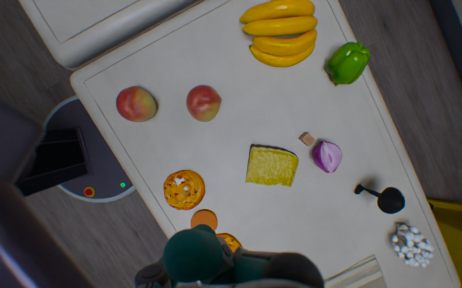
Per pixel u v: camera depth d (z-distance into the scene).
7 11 1.139
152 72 0.545
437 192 1.429
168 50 0.544
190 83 0.553
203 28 0.545
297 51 0.504
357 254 0.632
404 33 1.310
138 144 0.558
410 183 0.627
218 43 0.549
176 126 0.560
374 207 0.622
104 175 1.025
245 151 0.578
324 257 0.626
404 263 0.648
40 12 0.512
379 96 0.598
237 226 0.597
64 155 0.875
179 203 0.561
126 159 0.562
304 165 0.595
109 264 1.312
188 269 0.069
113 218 1.287
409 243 0.568
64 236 1.276
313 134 0.589
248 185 0.588
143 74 0.544
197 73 0.552
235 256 0.095
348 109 0.589
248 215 0.596
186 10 0.550
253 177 0.579
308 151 0.592
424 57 1.334
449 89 1.367
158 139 0.560
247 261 0.076
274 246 0.611
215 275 0.085
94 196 1.031
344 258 0.630
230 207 0.590
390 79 1.331
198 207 0.584
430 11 1.309
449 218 1.131
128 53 0.538
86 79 0.538
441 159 1.409
